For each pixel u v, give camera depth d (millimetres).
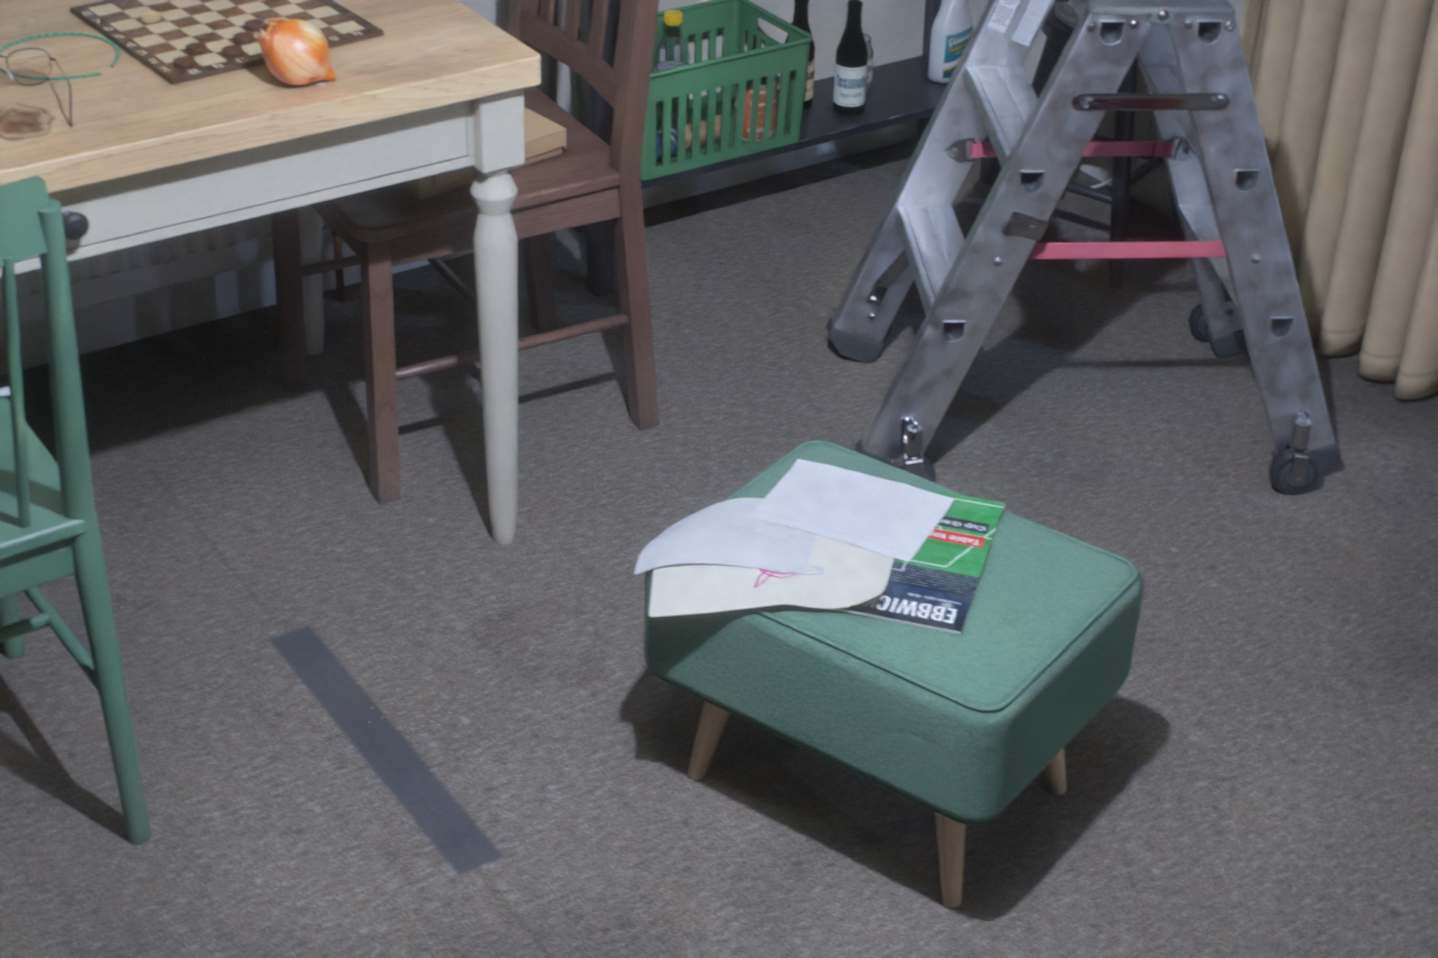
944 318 3227
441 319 3800
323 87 2710
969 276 3193
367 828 2694
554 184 3207
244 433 3466
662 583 2580
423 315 3810
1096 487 3397
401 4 2959
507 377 3065
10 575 2428
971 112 3479
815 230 4133
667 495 3346
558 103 3987
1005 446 3493
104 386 3578
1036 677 2438
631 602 3108
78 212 2576
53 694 2899
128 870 2621
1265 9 3744
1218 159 3120
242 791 2746
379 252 3095
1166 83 3396
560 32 3391
